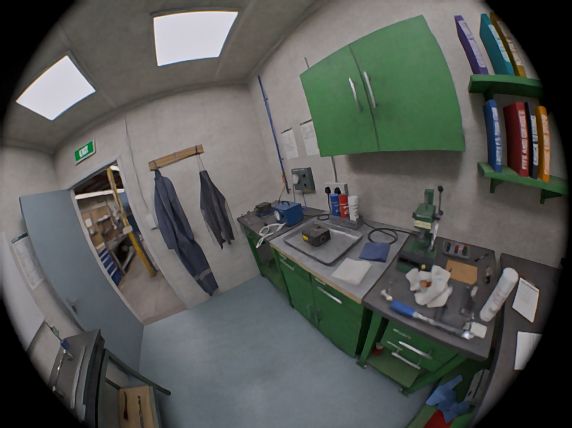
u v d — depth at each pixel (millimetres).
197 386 746
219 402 625
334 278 693
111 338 693
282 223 1421
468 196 443
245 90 1732
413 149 492
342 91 646
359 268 669
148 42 479
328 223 1229
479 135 299
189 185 1618
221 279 1957
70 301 425
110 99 757
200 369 926
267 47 1088
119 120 1036
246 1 460
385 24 369
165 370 842
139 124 1187
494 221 315
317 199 1527
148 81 907
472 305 220
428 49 224
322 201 1477
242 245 2052
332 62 593
